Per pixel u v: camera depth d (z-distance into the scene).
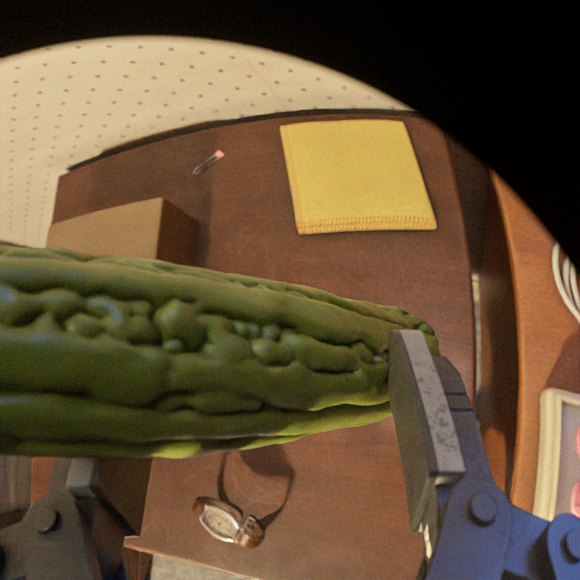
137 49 0.229
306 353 0.071
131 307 0.056
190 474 0.495
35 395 0.055
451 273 0.288
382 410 0.099
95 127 0.400
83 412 0.059
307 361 0.072
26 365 0.050
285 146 0.325
